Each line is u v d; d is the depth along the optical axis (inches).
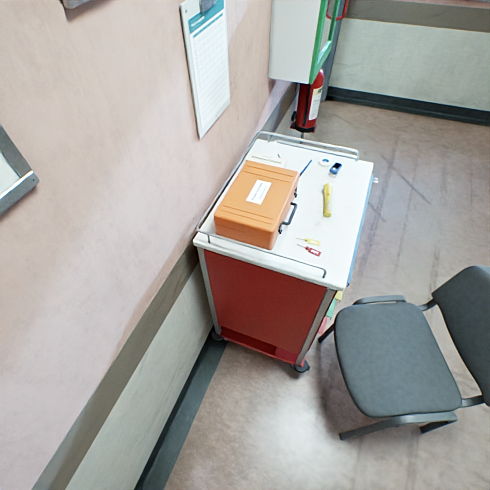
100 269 27.23
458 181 103.57
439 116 127.89
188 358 59.54
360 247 87.47
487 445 58.46
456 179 104.19
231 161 50.27
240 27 39.14
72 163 21.16
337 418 61.62
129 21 22.21
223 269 43.07
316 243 39.65
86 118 21.16
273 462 57.40
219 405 63.40
